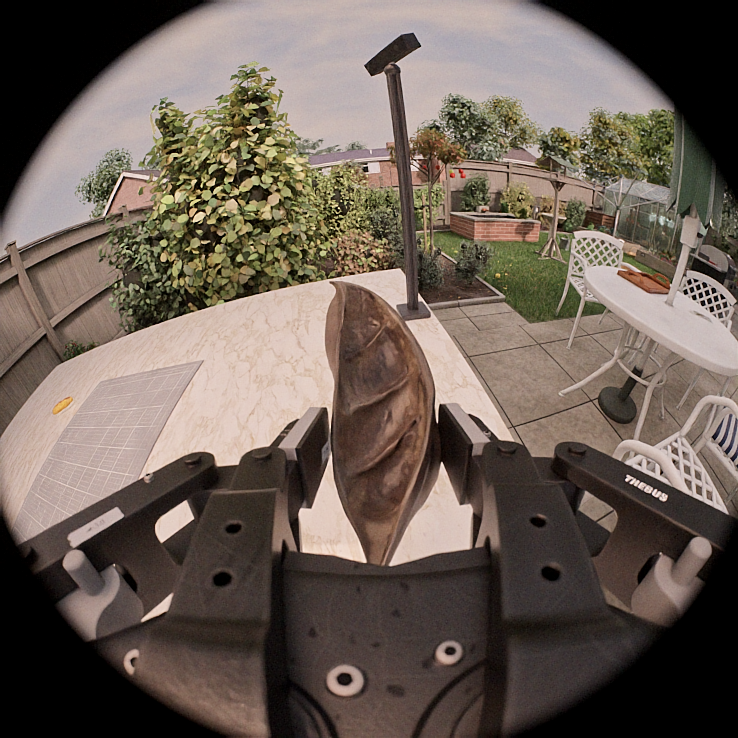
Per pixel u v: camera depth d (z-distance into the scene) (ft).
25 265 2.388
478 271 7.668
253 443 0.979
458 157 6.580
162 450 0.960
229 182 3.147
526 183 17.266
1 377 1.871
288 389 1.229
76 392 1.518
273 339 1.649
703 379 3.217
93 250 5.243
